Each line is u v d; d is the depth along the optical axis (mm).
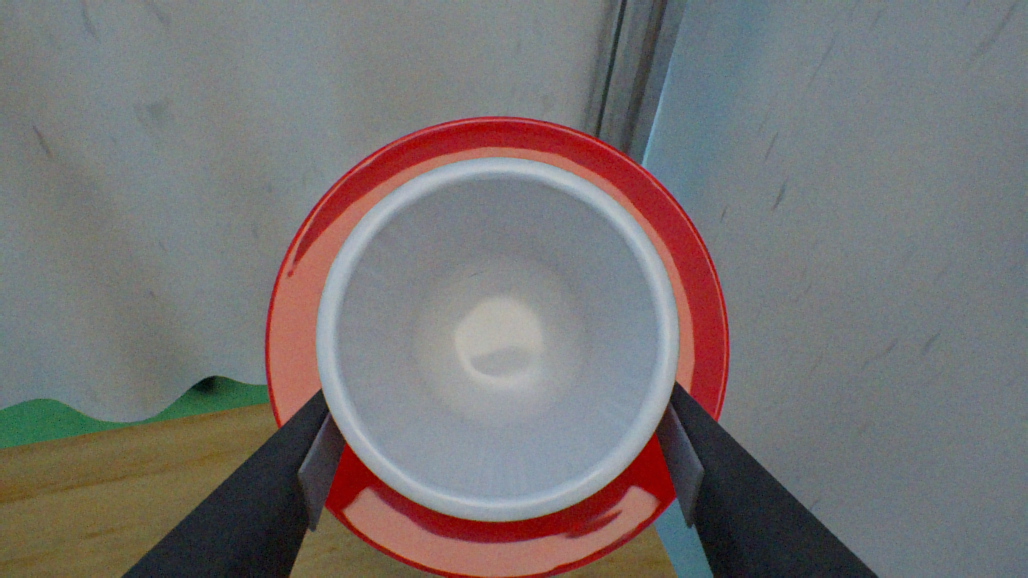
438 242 141
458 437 141
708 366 180
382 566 359
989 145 173
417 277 148
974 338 187
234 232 350
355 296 117
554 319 173
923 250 200
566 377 166
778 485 96
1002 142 170
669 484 175
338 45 281
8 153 276
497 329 173
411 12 292
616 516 175
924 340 205
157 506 374
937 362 201
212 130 305
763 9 254
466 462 125
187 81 283
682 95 329
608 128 316
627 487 177
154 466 395
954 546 200
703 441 108
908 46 188
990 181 175
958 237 187
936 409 203
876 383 230
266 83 305
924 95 186
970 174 180
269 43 287
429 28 303
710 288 182
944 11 175
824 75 223
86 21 254
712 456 103
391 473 107
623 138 331
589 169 188
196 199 326
